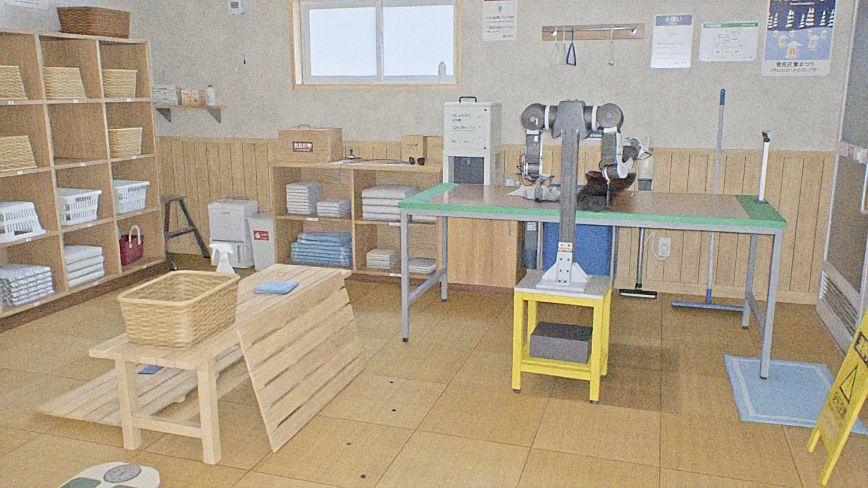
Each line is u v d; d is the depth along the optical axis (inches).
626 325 154.26
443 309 165.41
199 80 207.46
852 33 148.26
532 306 127.80
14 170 149.71
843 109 151.59
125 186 181.01
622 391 120.94
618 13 169.07
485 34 179.40
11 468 96.95
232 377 114.37
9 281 152.03
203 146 211.66
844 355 136.73
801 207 165.68
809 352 138.66
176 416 100.91
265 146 205.32
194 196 216.30
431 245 195.49
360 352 138.73
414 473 95.38
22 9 167.75
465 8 179.78
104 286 177.47
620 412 113.16
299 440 104.31
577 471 95.87
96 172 176.26
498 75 180.71
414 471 95.87
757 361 132.75
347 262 191.22
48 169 157.57
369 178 192.01
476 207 133.99
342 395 119.44
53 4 176.04
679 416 111.79
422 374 128.08
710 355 137.10
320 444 103.13
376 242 199.83
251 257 203.55
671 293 178.10
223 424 109.29
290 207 193.24
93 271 173.59
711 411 113.53
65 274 164.10
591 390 115.48
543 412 113.16
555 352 118.76
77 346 142.23
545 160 181.52
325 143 185.34
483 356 136.61
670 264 177.38
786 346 141.84
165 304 92.31
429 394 119.80
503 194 148.23
